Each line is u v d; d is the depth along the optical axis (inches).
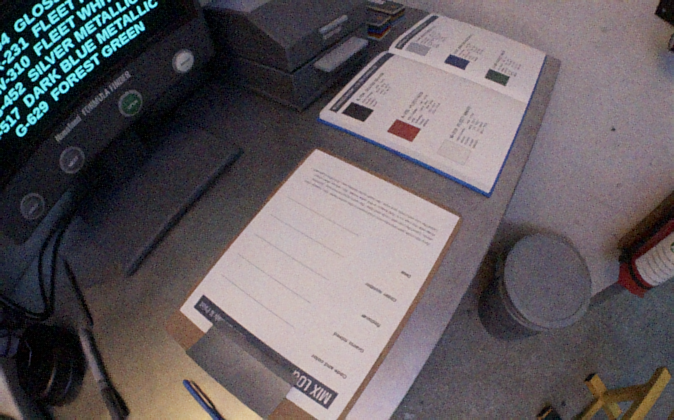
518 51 22.40
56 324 13.39
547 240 38.16
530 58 21.89
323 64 17.93
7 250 13.40
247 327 13.35
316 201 16.41
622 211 30.56
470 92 19.36
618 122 24.04
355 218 15.82
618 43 18.91
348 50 18.61
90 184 18.08
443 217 15.64
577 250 40.02
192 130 18.84
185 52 14.30
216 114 20.59
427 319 13.42
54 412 10.81
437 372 44.39
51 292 14.19
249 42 16.88
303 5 16.68
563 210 36.75
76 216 17.06
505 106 18.66
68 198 16.85
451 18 26.31
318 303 13.81
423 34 23.27
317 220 15.86
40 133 9.62
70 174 11.94
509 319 38.11
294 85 17.85
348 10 17.74
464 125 18.03
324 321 13.41
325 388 12.01
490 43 22.85
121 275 14.91
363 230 15.48
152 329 13.47
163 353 12.90
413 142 17.63
